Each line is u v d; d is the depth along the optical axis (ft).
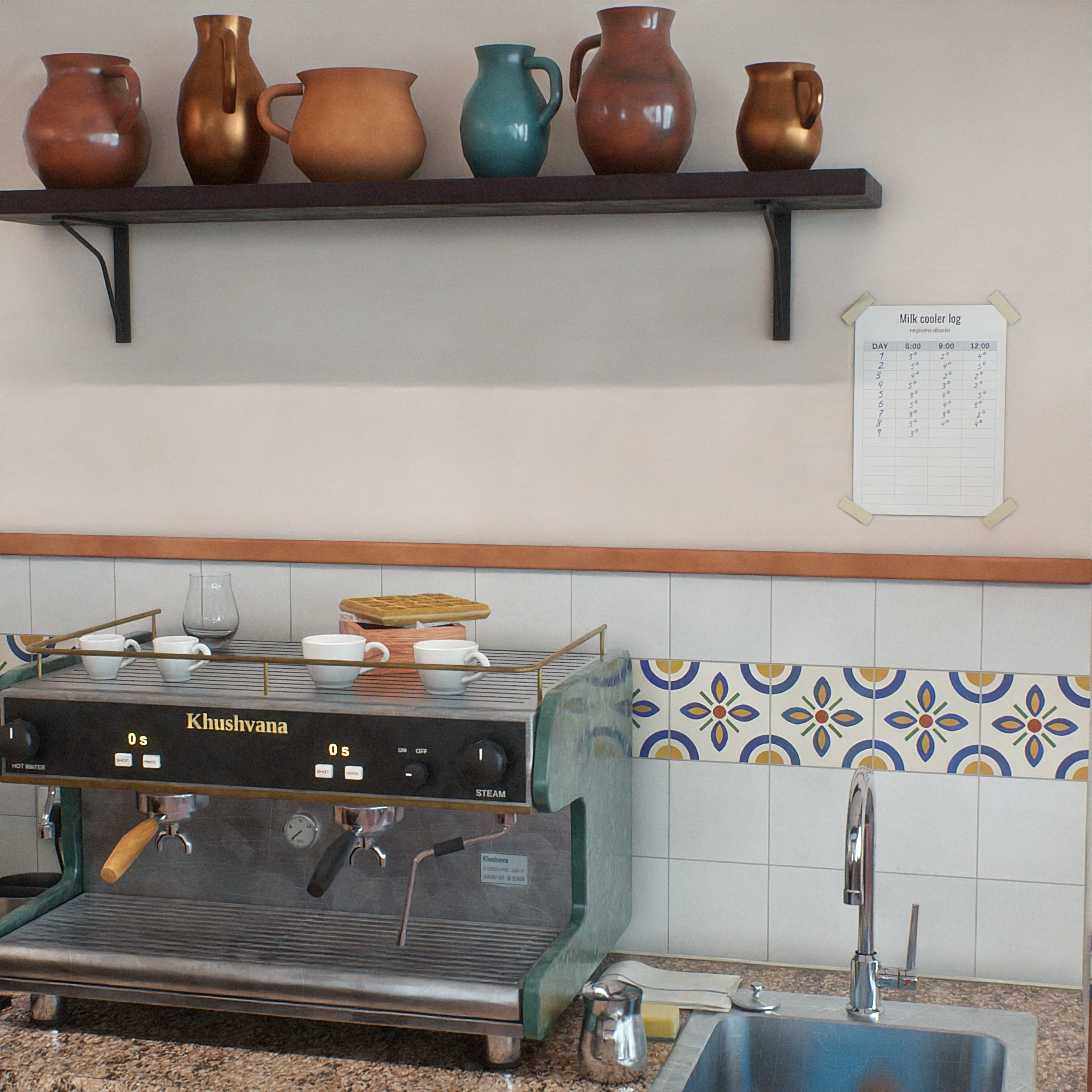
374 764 8.054
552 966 7.997
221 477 9.987
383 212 9.205
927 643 9.104
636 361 9.376
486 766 7.783
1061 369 8.874
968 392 8.981
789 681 9.286
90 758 8.389
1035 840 9.059
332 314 9.752
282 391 9.858
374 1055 8.212
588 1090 7.816
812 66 8.614
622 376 9.400
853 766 9.244
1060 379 8.879
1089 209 8.779
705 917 9.501
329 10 9.610
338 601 9.842
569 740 8.186
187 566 10.039
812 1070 8.649
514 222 9.468
